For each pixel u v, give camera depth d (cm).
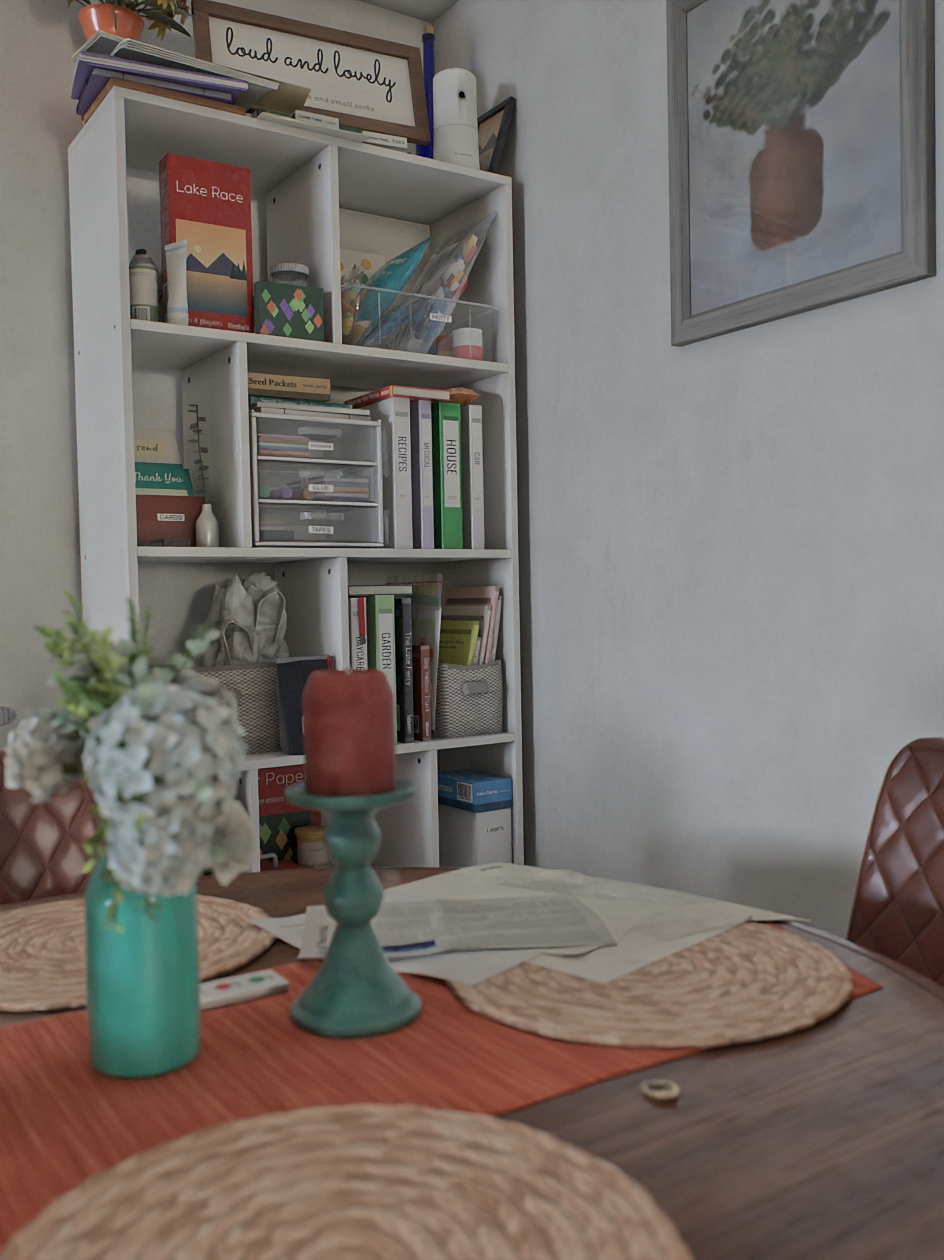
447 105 225.5
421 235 253.7
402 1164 65.7
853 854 170.5
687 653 198.5
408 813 230.8
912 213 155.9
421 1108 72.6
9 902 135.6
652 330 203.0
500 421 234.5
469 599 242.1
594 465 217.7
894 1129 70.3
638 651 209.1
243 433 200.2
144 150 209.5
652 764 207.0
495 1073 79.5
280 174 222.7
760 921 114.7
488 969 99.3
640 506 207.3
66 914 120.3
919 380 158.4
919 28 153.9
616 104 208.9
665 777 204.2
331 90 222.1
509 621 234.3
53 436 215.8
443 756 257.8
